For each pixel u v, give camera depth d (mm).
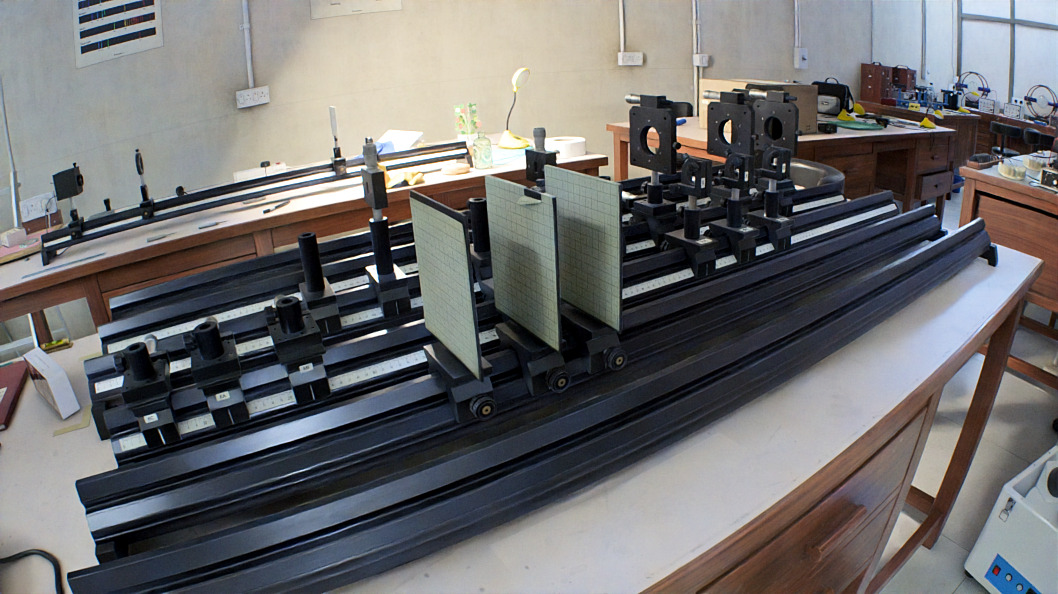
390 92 3031
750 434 589
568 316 639
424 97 3136
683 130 2686
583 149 2108
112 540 387
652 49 3760
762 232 952
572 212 605
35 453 542
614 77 3691
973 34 5724
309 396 588
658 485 529
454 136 3304
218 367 528
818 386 660
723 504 497
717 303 739
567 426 490
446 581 431
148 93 2363
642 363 665
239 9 2462
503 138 2341
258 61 2613
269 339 710
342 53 2823
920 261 814
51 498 472
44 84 2026
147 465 420
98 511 388
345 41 2807
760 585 603
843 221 1075
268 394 578
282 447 485
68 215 2311
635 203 999
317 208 1637
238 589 346
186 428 528
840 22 4642
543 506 512
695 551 448
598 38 3537
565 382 577
